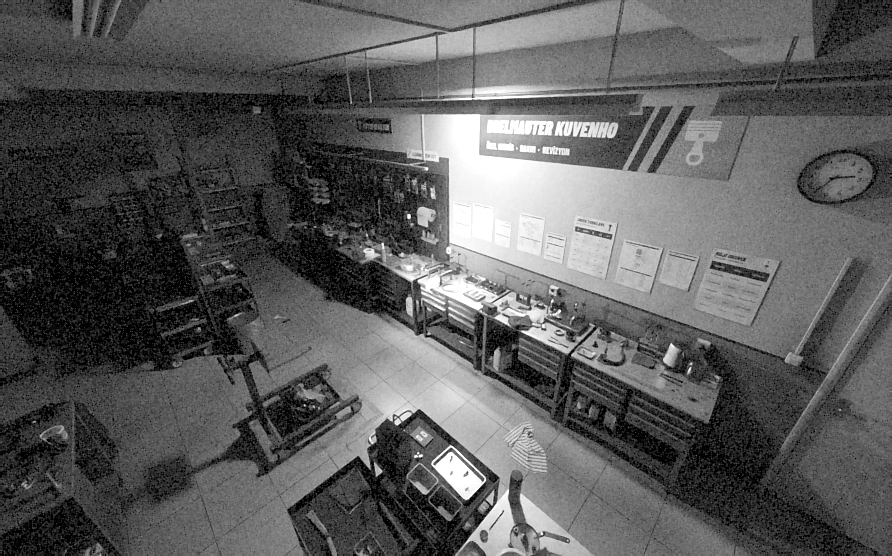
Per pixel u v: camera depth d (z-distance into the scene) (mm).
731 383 2637
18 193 5588
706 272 2517
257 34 2317
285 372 3999
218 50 2910
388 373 3970
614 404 2797
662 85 2322
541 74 2916
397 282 4612
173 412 3481
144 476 2869
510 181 3486
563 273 3389
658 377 2667
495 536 1665
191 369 4058
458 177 3981
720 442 2836
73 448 2133
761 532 2457
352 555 1669
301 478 2843
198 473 2889
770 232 2197
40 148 5607
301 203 7446
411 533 1754
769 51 1541
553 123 2974
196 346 4122
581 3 1645
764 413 2544
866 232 1911
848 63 1772
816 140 1934
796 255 2145
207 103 6968
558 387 3173
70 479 1940
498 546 1627
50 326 4898
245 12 1801
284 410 3491
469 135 3671
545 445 3105
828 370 2211
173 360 4028
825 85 1848
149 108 6384
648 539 2422
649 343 2880
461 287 4042
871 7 1671
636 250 2820
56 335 4698
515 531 1631
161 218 4671
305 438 3190
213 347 4308
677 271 2652
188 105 6743
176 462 2982
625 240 2857
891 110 1074
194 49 2854
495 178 3608
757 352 2453
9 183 5492
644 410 2593
